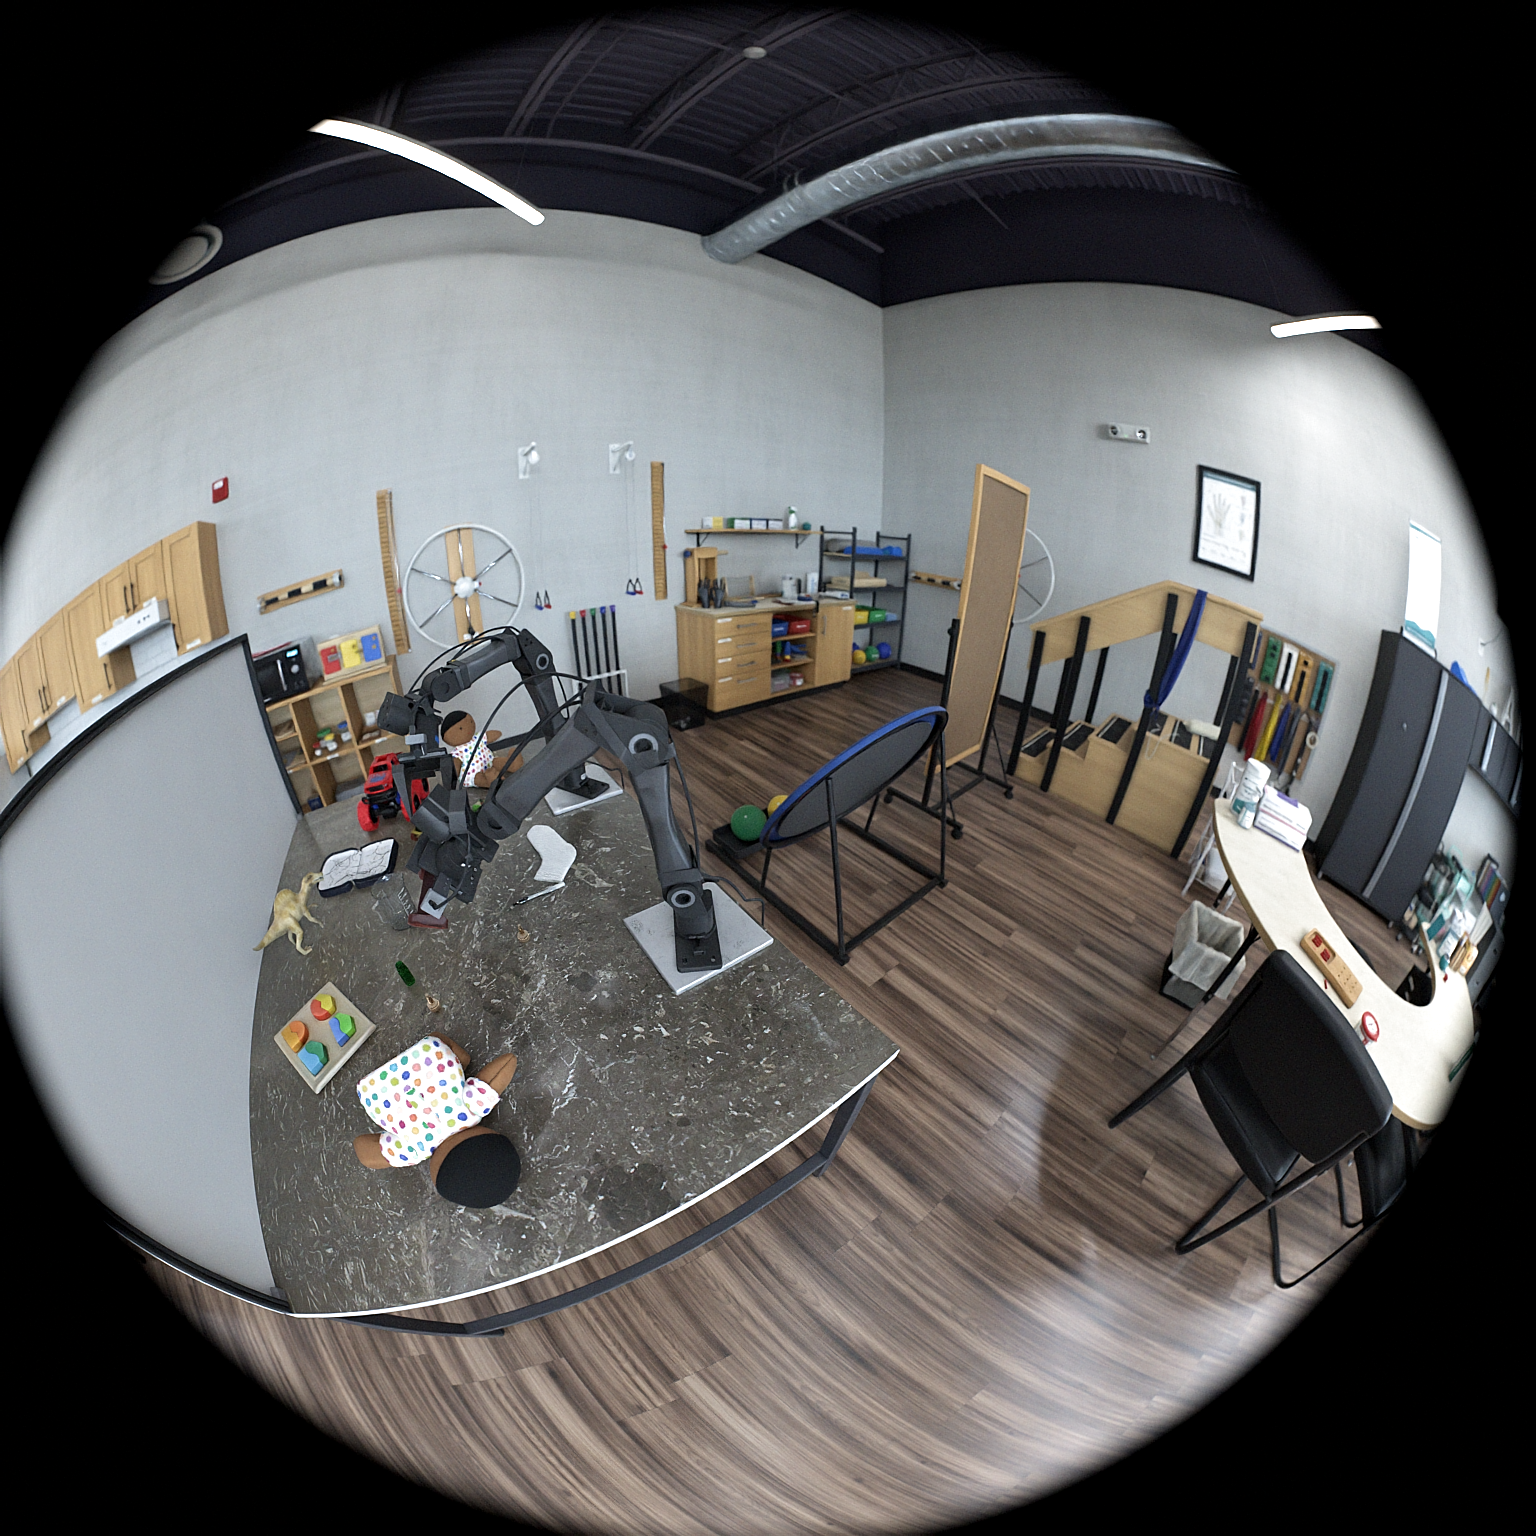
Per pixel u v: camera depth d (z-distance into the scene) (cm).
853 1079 56.8
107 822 21.7
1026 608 362.2
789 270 261.7
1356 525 84.8
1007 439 309.5
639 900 89.5
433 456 207.1
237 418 103.8
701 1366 47.6
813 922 183.4
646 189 160.4
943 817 188.6
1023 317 232.0
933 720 173.0
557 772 59.7
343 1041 50.9
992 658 232.7
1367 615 102.3
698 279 233.0
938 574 424.5
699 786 278.0
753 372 301.6
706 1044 62.5
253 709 85.9
